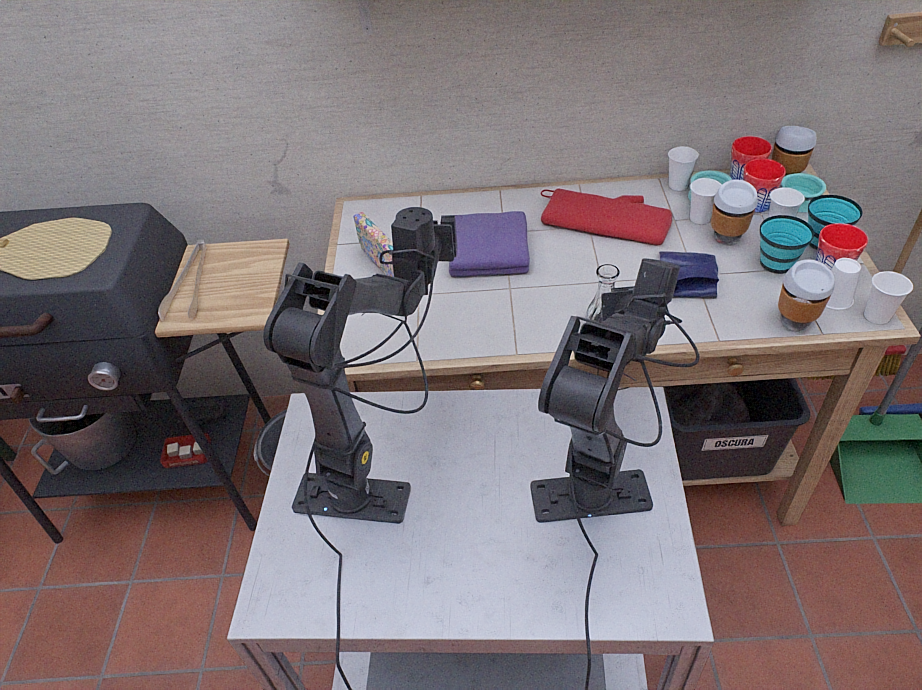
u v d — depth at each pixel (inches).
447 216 51.44
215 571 79.75
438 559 45.22
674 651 42.13
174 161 71.31
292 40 63.26
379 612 43.14
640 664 64.82
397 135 69.97
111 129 68.74
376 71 65.42
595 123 69.71
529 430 51.56
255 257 68.27
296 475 50.21
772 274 62.26
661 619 41.79
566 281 63.36
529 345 58.39
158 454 81.25
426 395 43.79
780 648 70.41
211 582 78.89
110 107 67.19
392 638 42.04
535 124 69.59
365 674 65.33
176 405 67.67
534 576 44.05
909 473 82.42
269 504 48.75
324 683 70.86
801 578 75.01
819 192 66.75
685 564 43.97
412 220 46.17
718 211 63.15
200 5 61.01
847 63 66.34
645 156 72.45
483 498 47.99
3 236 64.21
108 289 58.69
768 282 61.62
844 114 69.93
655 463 49.01
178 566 80.46
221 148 70.44
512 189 73.37
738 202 62.01
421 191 74.55
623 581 43.48
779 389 73.72
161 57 64.02
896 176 75.12
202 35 62.76
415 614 42.91
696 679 44.83
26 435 94.76
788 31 64.07
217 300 64.41
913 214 78.62
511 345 58.52
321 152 71.04
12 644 75.71
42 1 60.52
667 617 41.85
